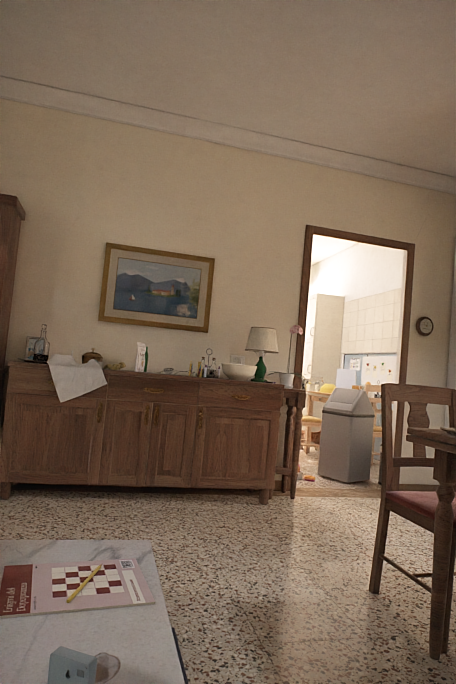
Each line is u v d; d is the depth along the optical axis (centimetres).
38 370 288.3
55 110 338.5
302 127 353.8
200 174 364.3
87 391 293.7
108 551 110.5
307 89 306.6
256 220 374.6
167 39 271.0
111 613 83.1
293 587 201.0
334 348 646.2
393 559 243.9
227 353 364.9
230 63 287.5
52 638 74.0
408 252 407.7
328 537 269.9
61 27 268.3
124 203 348.8
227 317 365.9
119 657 70.8
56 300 334.5
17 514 261.5
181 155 361.0
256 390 323.3
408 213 410.5
